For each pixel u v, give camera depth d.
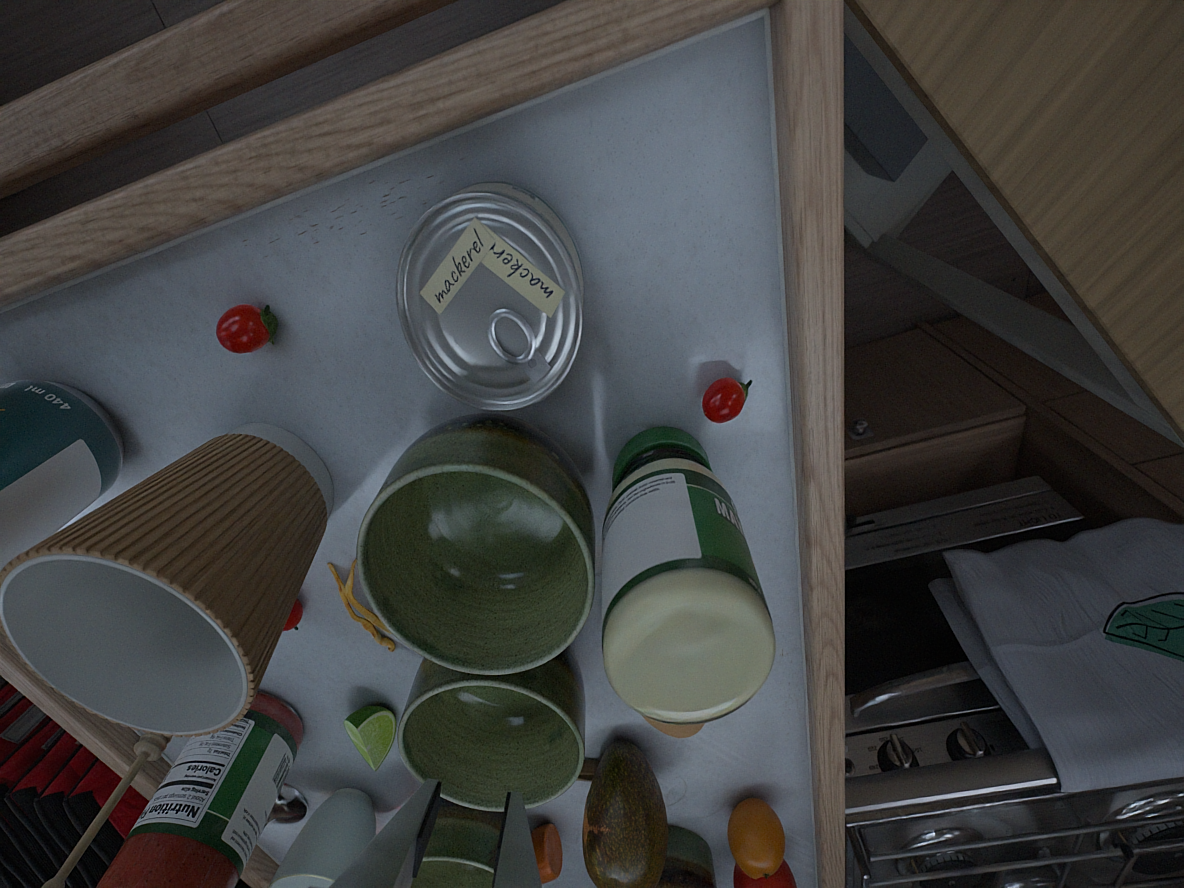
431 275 0.212
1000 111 0.328
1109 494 0.740
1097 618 0.546
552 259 0.208
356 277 0.247
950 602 0.638
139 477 0.303
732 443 0.288
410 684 0.391
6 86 0.986
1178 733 0.458
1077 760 0.466
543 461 0.233
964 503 0.817
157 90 0.268
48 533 0.252
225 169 0.207
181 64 0.263
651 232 0.236
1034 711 0.499
